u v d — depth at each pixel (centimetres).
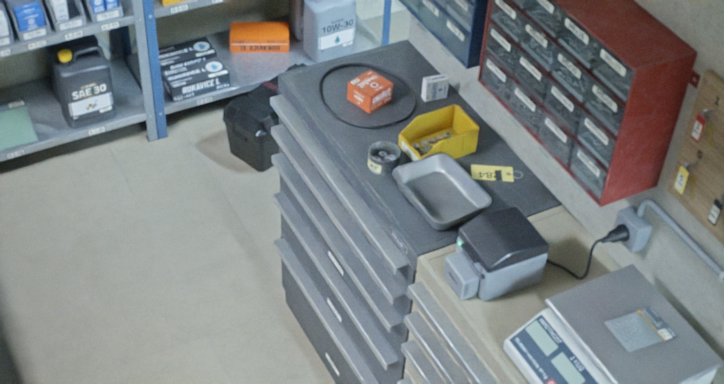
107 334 324.1
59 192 371.3
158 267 346.4
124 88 395.5
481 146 257.5
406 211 239.1
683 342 198.9
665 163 204.1
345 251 264.7
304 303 317.0
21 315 327.9
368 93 262.3
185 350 321.0
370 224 242.7
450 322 221.6
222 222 363.6
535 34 205.8
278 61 412.2
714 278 200.3
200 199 371.7
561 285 223.9
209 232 359.7
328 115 264.0
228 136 384.1
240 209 368.8
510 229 217.2
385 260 236.5
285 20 434.1
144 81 374.6
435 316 222.7
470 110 268.0
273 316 332.9
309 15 400.9
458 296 220.4
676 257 209.6
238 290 340.4
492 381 210.3
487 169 251.0
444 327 220.5
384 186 245.1
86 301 333.8
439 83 267.2
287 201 299.2
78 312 330.2
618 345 197.9
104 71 366.2
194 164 385.6
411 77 277.5
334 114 263.1
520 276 218.6
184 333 326.0
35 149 370.7
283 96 277.4
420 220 237.1
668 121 195.4
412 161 251.8
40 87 394.2
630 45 186.0
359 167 249.8
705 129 187.6
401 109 267.1
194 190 375.1
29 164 381.9
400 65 281.4
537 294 221.7
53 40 345.5
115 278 341.8
